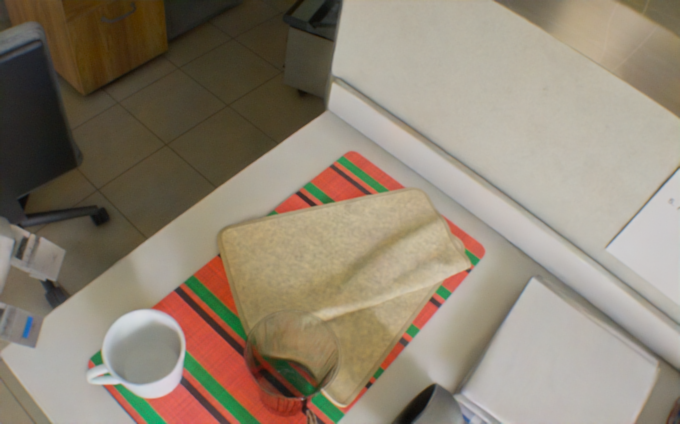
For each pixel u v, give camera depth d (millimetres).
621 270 696
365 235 758
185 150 1979
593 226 689
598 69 564
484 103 698
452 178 792
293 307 678
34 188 1233
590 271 711
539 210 738
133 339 594
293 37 1960
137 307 660
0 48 929
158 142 1985
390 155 854
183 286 682
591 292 731
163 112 2072
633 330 714
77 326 634
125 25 1971
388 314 694
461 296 727
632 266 677
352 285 699
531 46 604
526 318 692
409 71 753
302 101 2196
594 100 589
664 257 634
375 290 699
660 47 262
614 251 684
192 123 2058
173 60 2248
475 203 790
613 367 665
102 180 1858
